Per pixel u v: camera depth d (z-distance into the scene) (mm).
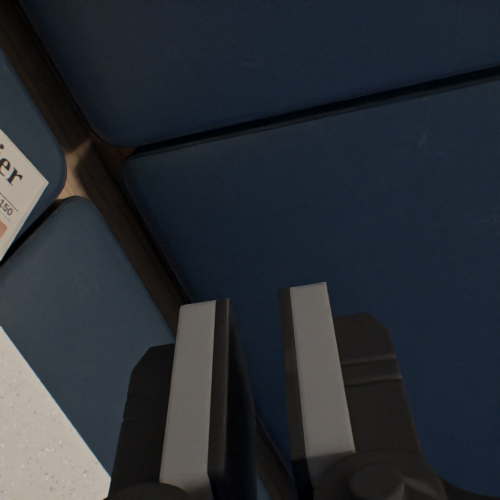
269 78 632
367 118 627
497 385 741
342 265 719
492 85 576
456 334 721
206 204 732
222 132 699
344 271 722
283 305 113
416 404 794
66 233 739
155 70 663
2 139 676
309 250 722
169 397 100
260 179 694
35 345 698
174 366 106
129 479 95
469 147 606
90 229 762
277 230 720
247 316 801
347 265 717
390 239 683
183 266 793
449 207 643
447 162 620
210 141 699
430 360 751
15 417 325
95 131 739
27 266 702
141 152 738
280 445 915
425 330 731
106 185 850
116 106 701
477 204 633
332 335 105
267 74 630
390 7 563
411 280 702
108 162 847
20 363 328
